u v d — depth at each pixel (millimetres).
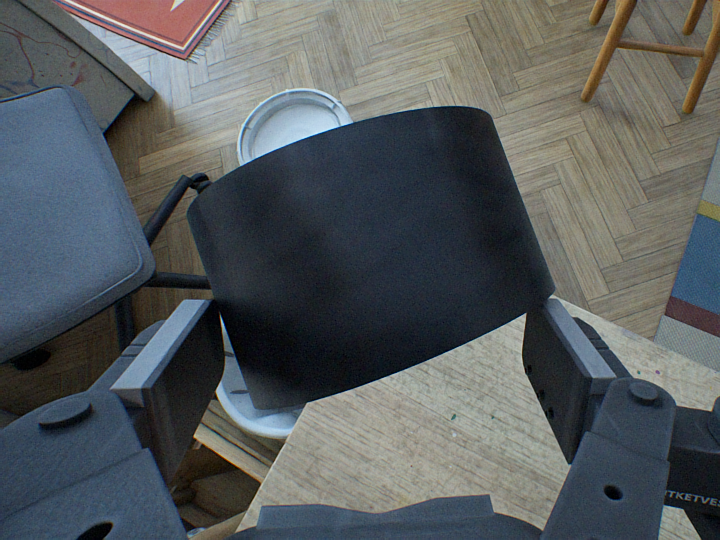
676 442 82
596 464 63
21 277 755
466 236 100
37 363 1132
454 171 102
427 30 1380
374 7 1423
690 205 1152
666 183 1174
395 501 309
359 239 93
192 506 976
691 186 1167
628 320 1076
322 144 94
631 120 1237
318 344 94
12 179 809
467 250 99
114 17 1485
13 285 751
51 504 54
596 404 91
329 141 94
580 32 1338
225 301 107
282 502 313
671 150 1201
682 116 1230
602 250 1133
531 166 1217
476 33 1363
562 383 103
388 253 94
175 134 1333
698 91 1139
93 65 1213
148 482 56
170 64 1417
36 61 1124
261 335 100
